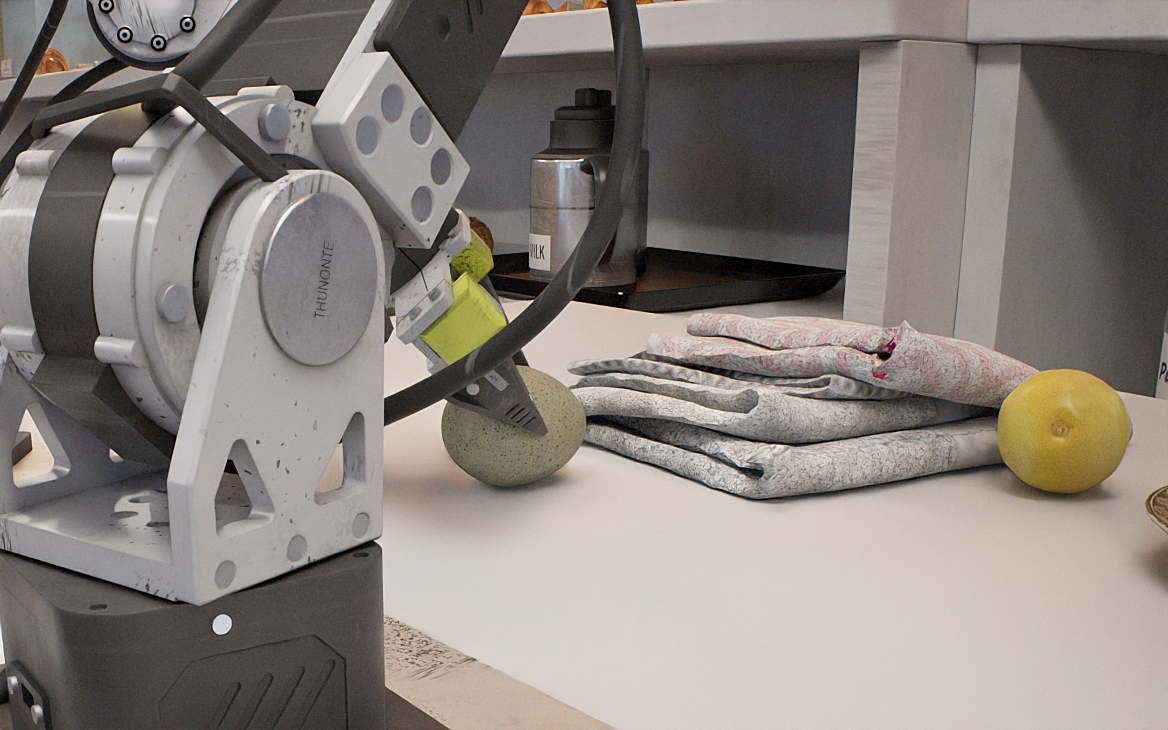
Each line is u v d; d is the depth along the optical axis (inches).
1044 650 18.11
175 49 21.64
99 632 11.37
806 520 24.03
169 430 12.02
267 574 11.83
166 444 12.13
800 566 21.70
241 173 11.48
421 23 12.28
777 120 63.60
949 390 25.99
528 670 18.08
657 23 46.77
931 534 23.08
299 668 12.31
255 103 11.17
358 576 12.29
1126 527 23.18
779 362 27.45
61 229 11.33
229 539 11.39
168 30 21.48
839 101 60.45
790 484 24.79
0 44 345.45
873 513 24.33
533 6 72.21
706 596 20.52
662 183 70.67
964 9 41.00
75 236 11.21
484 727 15.12
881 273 42.34
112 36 21.52
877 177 41.66
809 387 26.92
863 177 42.09
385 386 36.51
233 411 11.12
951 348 25.62
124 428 11.94
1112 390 24.08
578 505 25.31
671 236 70.96
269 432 11.48
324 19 12.52
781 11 42.32
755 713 16.59
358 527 12.64
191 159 10.79
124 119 11.55
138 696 11.58
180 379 11.19
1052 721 16.04
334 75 12.03
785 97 62.90
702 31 45.19
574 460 28.46
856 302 43.38
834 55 53.40
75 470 13.56
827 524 23.78
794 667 17.88
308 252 11.30
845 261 62.18
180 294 10.89
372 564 12.40
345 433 12.57
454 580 21.56
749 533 23.41
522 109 78.46
